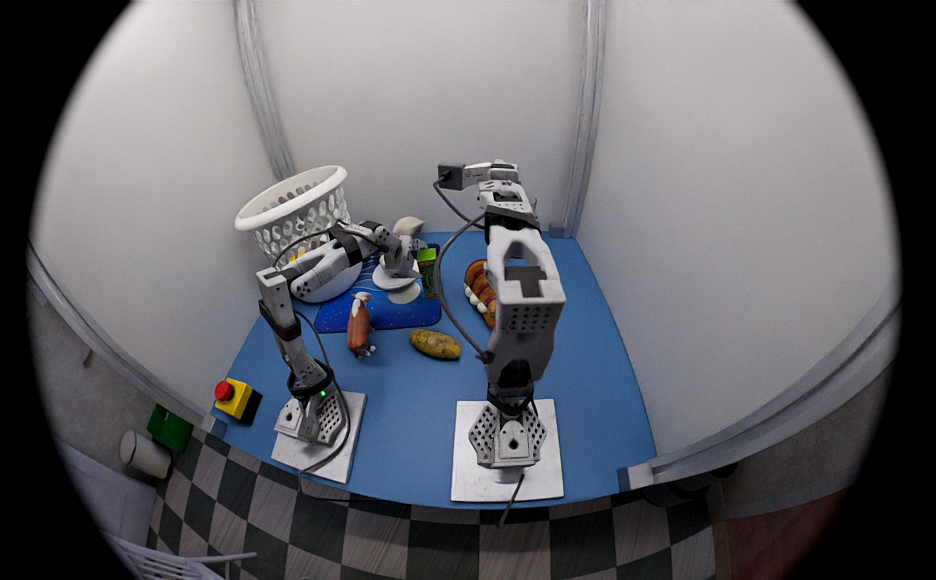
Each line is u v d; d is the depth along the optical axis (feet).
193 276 1.064
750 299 0.487
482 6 1.023
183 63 0.513
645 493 2.294
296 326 0.794
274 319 0.765
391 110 1.613
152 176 0.634
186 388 0.912
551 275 0.654
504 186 1.043
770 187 0.353
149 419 2.315
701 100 0.531
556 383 1.260
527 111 1.590
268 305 0.756
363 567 1.914
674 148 0.789
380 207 2.246
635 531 1.984
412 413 1.189
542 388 1.248
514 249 0.812
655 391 1.004
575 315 1.591
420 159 1.916
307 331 1.603
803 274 0.271
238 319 1.485
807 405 0.178
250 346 1.497
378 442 1.071
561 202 2.127
